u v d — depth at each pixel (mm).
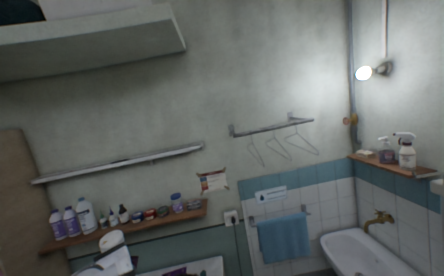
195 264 1429
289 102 1322
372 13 1074
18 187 1186
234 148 1354
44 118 1262
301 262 1516
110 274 495
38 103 1246
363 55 1168
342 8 1245
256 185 1397
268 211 1434
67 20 788
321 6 1237
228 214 1381
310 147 1380
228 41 1241
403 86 974
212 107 1302
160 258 1459
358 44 1191
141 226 1200
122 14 793
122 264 519
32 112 1253
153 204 1389
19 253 1141
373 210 1307
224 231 1450
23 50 858
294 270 1524
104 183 1348
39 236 1255
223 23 1223
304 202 1437
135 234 1419
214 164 1365
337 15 1250
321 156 1395
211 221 1432
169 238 1437
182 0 1191
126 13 793
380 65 1057
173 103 1285
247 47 1252
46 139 1283
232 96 1297
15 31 788
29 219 1215
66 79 1231
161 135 1315
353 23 1205
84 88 1244
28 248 1187
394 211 1152
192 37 1227
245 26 1232
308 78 1303
